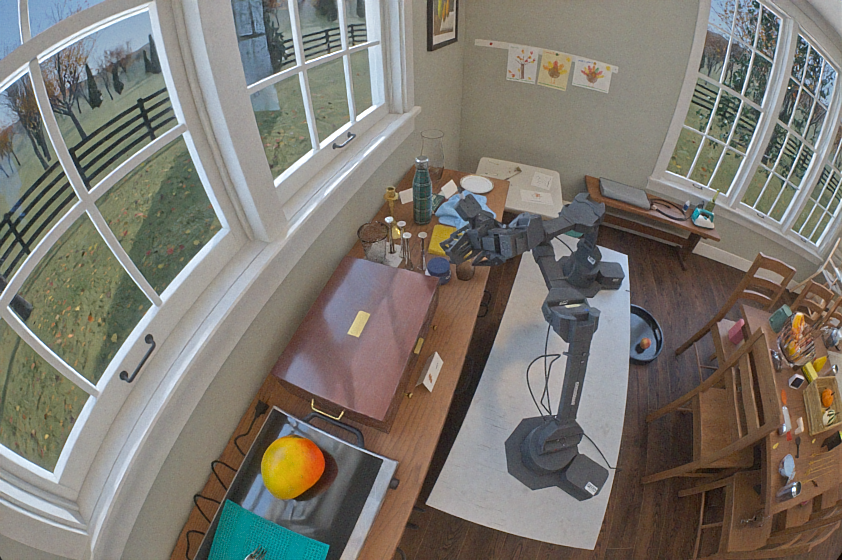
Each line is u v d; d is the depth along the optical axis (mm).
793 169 1250
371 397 600
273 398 704
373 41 978
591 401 767
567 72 1795
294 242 767
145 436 348
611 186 2107
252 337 695
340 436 647
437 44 1348
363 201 1131
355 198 1066
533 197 1925
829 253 1251
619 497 1055
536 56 1801
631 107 1765
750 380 647
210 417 566
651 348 1635
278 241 691
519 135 2291
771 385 512
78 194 269
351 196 1001
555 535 516
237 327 616
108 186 323
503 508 586
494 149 2457
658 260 2203
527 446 642
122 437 332
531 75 1915
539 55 1792
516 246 622
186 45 352
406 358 664
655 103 1653
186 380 452
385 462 569
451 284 970
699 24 1070
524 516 565
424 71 1357
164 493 399
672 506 927
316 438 597
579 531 511
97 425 306
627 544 856
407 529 1065
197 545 392
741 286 1058
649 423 1308
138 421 362
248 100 495
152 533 329
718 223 1969
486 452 695
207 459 550
